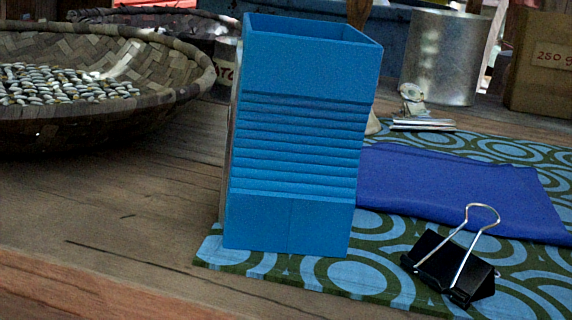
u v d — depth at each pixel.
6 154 0.372
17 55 0.646
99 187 0.362
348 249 0.317
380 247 0.324
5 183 0.351
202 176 0.399
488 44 4.564
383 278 0.292
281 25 0.352
